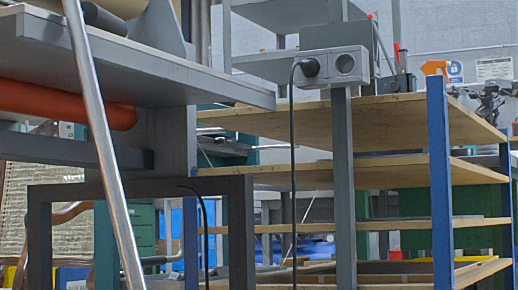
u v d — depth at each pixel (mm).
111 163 944
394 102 1673
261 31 7381
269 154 3269
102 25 1079
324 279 1780
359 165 1692
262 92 1550
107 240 2018
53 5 1549
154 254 4895
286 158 3237
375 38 3695
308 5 3355
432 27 6731
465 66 6591
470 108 3716
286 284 1772
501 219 2358
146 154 1687
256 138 2671
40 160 1422
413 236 3219
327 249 6546
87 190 1747
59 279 4102
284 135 2244
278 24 3667
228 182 1609
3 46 1099
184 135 1688
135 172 1730
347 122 1667
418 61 6758
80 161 1477
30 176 2933
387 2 6911
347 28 1674
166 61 1224
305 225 1730
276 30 3780
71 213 2525
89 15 1061
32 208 1805
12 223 2918
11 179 2977
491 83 3375
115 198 934
